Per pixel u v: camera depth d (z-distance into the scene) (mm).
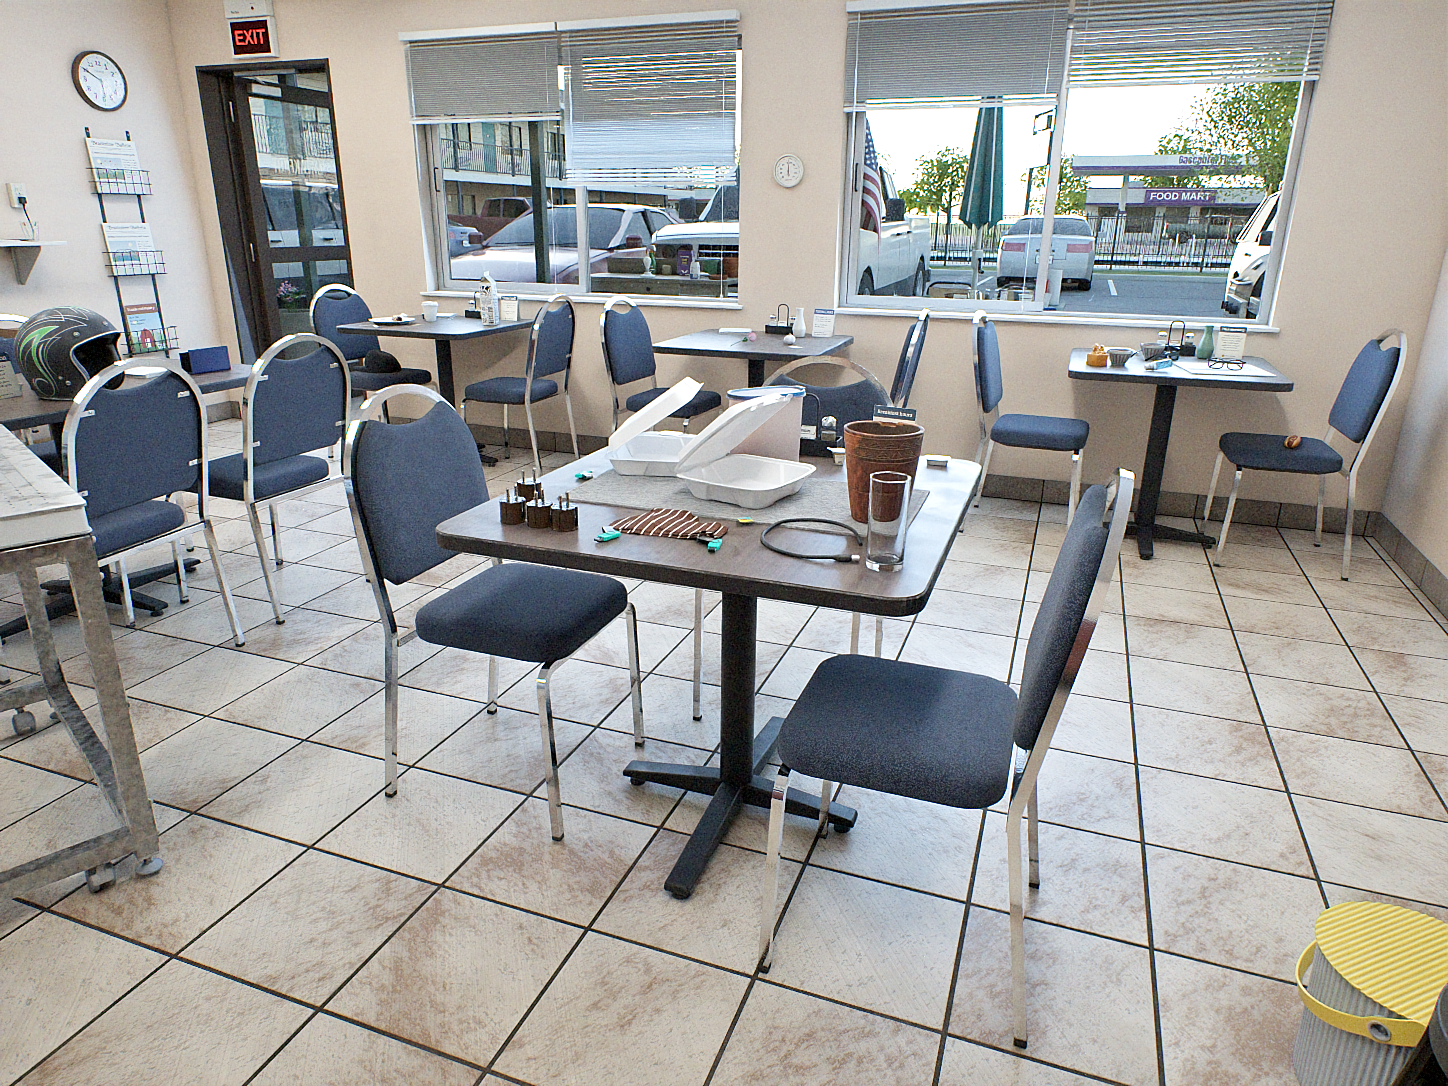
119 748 1792
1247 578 3559
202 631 3014
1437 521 3403
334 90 5189
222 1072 1465
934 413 4556
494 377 5382
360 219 5382
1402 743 2434
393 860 1952
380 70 5054
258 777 2235
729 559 1527
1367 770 2311
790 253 4570
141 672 2741
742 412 1725
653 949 1724
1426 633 3094
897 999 1617
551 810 1995
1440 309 3636
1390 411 3888
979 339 3830
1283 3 3647
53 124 4909
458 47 4827
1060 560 1546
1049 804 2163
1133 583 3504
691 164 4576
